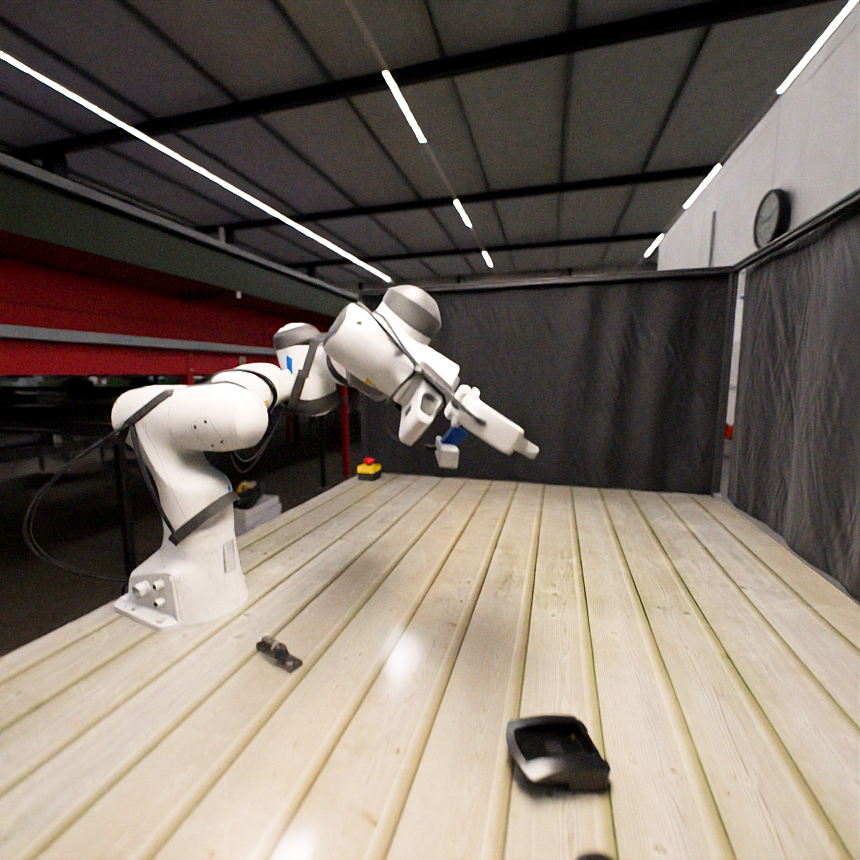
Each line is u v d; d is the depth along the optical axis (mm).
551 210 12576
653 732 486
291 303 3193
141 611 721
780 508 1074
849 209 804
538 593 793
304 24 5848
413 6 5568
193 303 2849
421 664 601
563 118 8032
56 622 2149
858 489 786
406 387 555
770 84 7107
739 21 5828
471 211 12628
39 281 1991
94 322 2218
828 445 862
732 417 2747
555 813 397
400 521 1183
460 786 423
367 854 364
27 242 1656
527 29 5949
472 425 513
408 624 697
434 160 8858
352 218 13157
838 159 1796
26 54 6374
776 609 737
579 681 567
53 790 421
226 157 9425
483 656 617
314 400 971
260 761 452
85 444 2231
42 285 2003
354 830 383
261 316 3521
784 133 2231
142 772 440
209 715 513
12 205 1533
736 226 2782
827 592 793
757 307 1203
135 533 3349
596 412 1502
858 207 800
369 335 541
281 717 509
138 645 646
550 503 1340
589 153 9318
